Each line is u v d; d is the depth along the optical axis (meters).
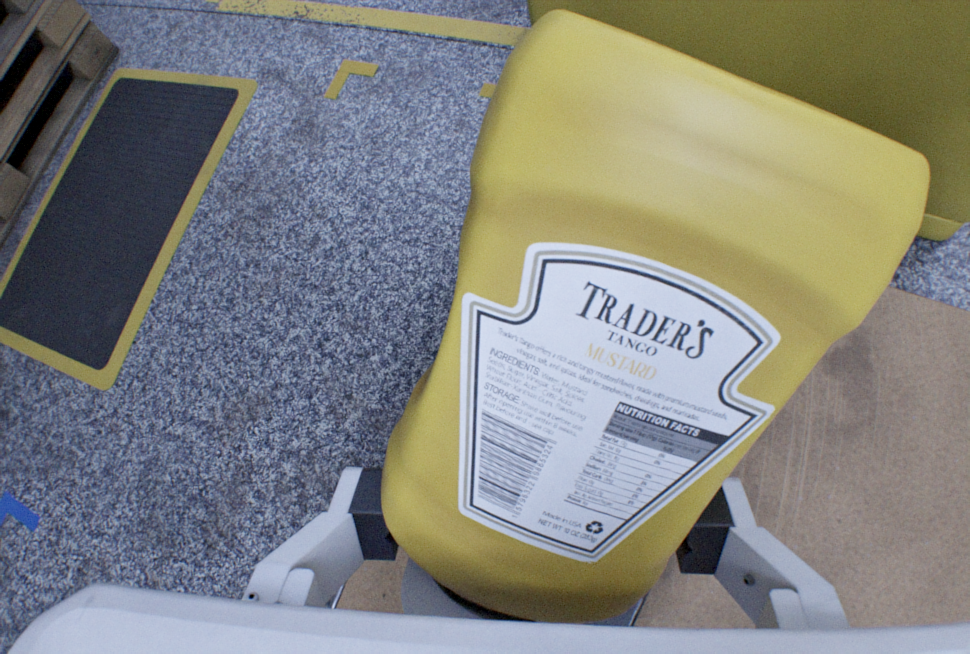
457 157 1.345
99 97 1.755
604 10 0.869
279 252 1.393
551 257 0.094
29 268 1.603
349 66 1.512
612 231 0.088
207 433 1.298
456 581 0.132
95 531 1.299
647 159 0.080
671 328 0.094
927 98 0.755
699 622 0.309
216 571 1.197
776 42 0.791
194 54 1.694
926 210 0.958
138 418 1.358
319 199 1.409
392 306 1.275
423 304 1.257
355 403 1.229
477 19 1.455
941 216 0.954
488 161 0.091
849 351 0.329
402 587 0.161
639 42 0.077
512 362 0.105
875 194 0.077
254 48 1.631
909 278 1.023
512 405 0.109
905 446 0.307
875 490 0.305
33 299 1.563
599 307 0.095
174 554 1.232
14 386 1.495
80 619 0.108
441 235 1.296
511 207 0.093
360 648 0.102
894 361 0.321
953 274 1.003
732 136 0.077
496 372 0.107
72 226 1.603
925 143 0.829
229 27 1.690
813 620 0.105
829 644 0.094
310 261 1.363
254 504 1.220
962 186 0.868
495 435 0.113
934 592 0.282
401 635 0.104
